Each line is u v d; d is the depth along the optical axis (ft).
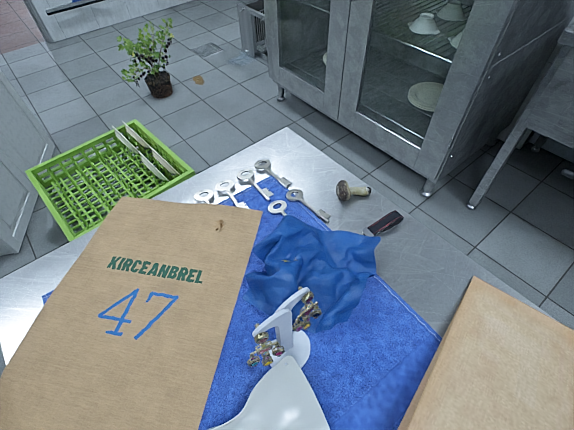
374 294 1.513
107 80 7.993
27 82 8.056
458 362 1.232
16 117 5.445
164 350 1.383
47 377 1.332
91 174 4.841
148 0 10.309
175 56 8.655
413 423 1.062
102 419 1.233
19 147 5.376
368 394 1.260
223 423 1.216
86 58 8.746
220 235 1.735
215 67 8.222
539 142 5.781
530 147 6.007
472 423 1.066
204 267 1.626
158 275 1.606
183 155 6.176
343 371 1.313
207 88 7.620
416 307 1.482
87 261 1.676
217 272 1.606
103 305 1.517
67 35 9.534
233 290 1.540
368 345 1.373
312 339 1.395
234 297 1.519
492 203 5.216
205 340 1.402
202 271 1.612
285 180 1.986
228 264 1.632
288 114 6.882
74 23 9.474
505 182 5.488
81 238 1.783
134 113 7.084
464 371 1.206
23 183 5.308
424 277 1.573
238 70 8.092
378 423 1.200
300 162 2.104
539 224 4.935
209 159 6.082
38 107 7.350
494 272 4.465
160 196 1.958
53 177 4.605
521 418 1.088
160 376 1.320
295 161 2.111
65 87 7.851
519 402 1.130
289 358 1.206
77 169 4.929
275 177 1.989
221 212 1.817
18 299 1.569
